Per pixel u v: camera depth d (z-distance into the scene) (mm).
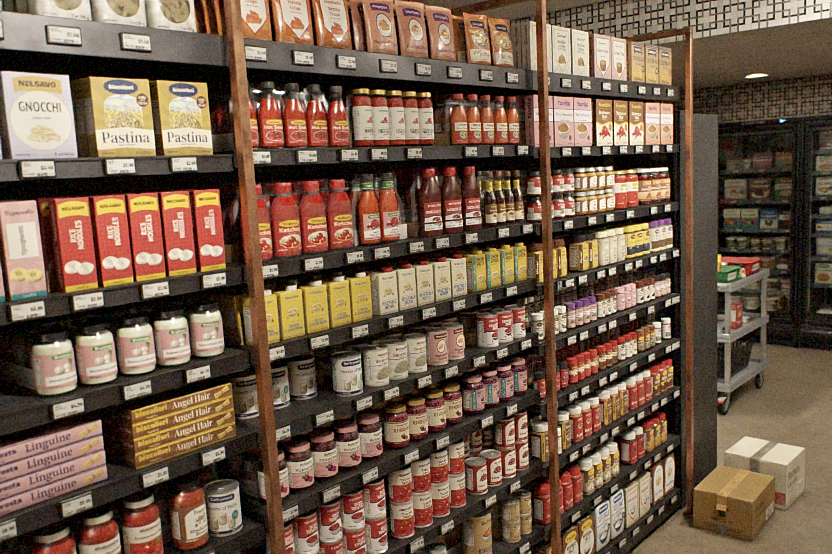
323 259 2045
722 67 5967
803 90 7101
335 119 2080
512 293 2700
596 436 3244
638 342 3589
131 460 1703
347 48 2099
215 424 1836
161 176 2130
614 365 3397
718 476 3926
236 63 1733
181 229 1740
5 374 1717
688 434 3883
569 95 3314
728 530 3709
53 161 1493
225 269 1811
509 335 2750
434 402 2469
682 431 3967
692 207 3723
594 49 3099
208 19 1896
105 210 1604
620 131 3292
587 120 3078
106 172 1575
